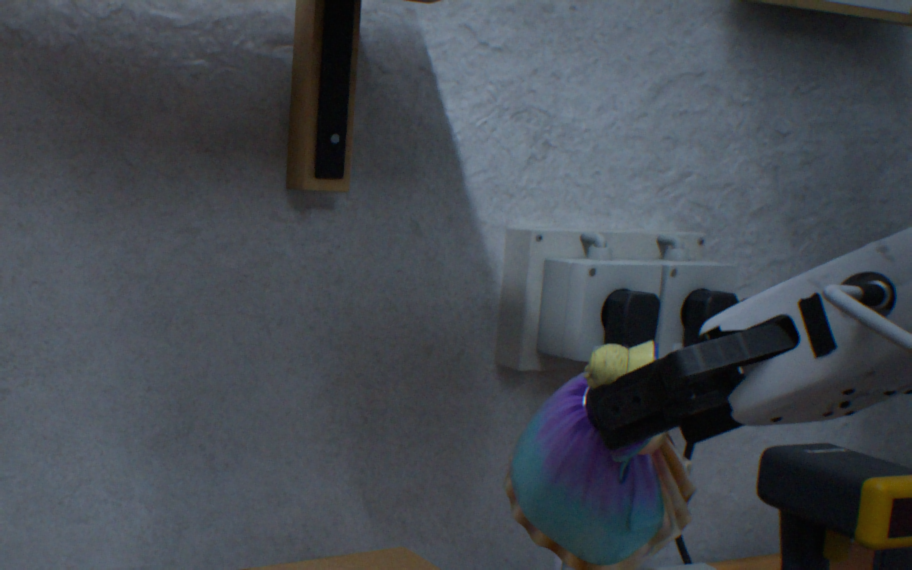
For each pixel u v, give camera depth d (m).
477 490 0.918
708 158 0.951
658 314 0.813
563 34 0.870
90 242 0.736
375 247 0.834
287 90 0.778
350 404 0.852
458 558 0.921
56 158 0.717
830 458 0.663
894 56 1.025
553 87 0.875
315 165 0.759
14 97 0.698
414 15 0.810
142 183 0.746
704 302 0.835
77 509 0.768
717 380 0.440
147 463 0.785
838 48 0.993
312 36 0.743
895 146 1.048
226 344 0.794
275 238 0.796
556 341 0.842
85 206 0.732
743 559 0.998
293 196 0.796
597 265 0.813
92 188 0.731
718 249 0.977
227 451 0.813
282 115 0.780
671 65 0.916
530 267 0.853
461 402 0.893
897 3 0.958
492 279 0.883
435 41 0.822
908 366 0.384
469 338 0.884
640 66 0.904
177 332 0.776
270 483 0.835
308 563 0.472
